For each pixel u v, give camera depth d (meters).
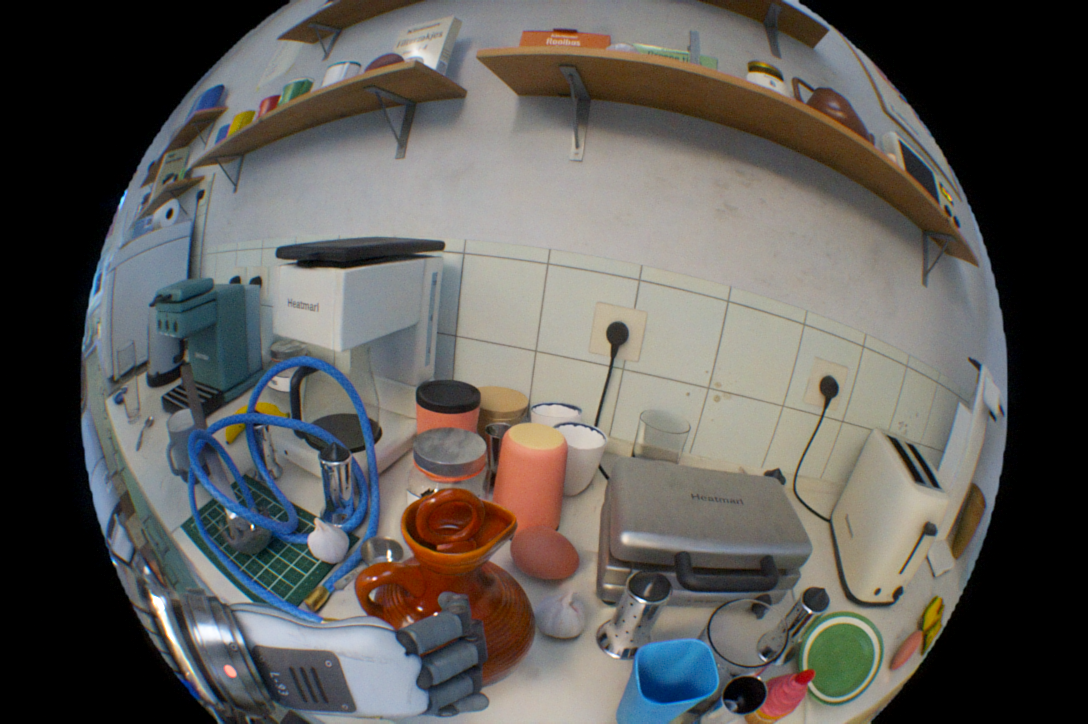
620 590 0.389
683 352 0.668
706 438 0.705
